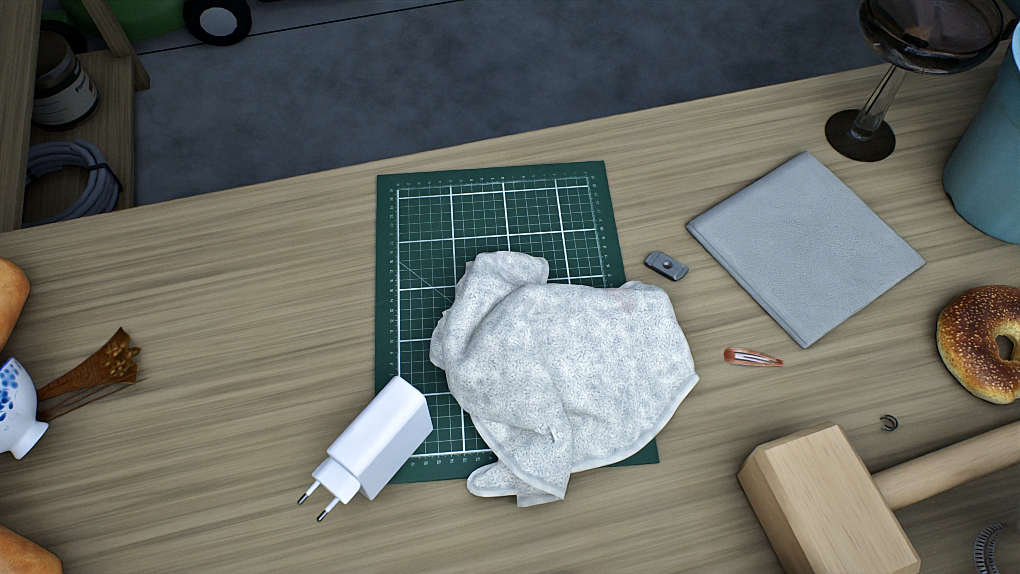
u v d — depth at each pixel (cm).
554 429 54.4
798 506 50.9
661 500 57.1
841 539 49.8
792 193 70.5
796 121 76.2
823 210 69.5
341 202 71.4
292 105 195.8
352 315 65.2
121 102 181.1
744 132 75.5
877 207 70.7
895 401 61.0
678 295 66.1
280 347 63.7
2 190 117.6
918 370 62.3
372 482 54.0
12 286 62.1
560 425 55.1
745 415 60.4
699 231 68.6
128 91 182.9
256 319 65.1
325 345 63.8
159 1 198.4
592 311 60.3
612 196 71.5
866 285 65.8
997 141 62.7
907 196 71.3
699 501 57.0
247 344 63.9
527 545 55.5
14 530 56.2
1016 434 55.1
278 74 201.5
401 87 198.9
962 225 69.6
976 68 79.8
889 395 61.2
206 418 60.6
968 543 55.4
